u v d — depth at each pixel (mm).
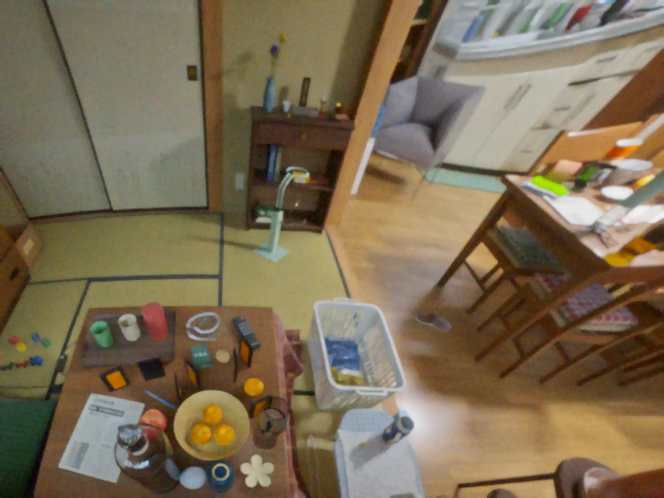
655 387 1433
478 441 1262
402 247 1946
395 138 2050
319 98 1368
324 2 1087
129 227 1982
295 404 1335
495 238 1367
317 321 1226
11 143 1555
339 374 1398
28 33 1184
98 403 875
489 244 1418
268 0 1083
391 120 2040
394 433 960
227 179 1840
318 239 1933
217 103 1403
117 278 1719
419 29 3133
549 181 1082
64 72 1286
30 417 1150
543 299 1050
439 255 1934
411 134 1993
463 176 2717
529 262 1238
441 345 1522
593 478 645
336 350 1442
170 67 1266
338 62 1232
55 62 1255
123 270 1751
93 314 1051
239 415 835
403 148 2057
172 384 915
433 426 1295
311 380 1394
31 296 1660
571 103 2296
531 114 2328
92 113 1434
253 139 1404
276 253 1830
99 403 875
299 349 1421
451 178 2652
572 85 2350
